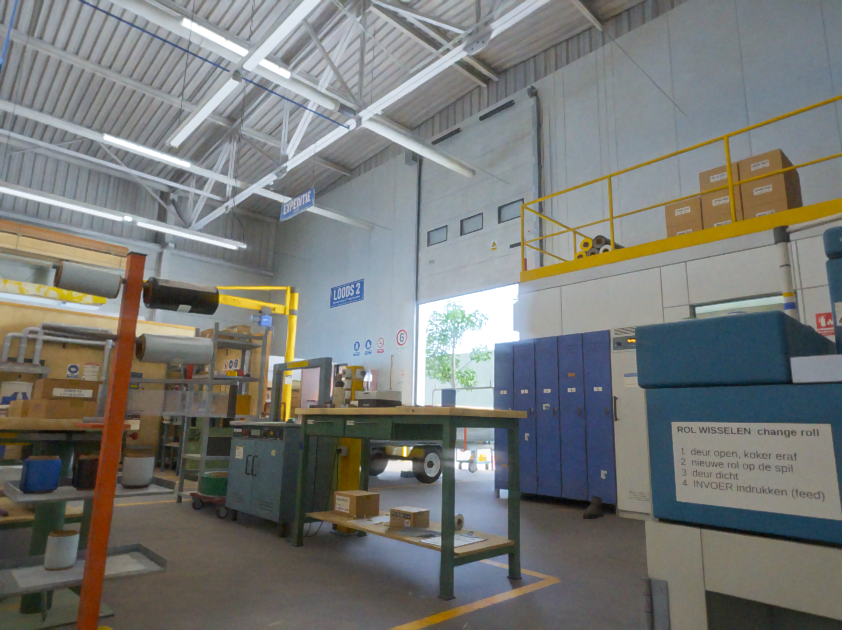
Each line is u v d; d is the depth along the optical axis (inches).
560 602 98.43
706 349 26.76
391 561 124.79
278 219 725.42
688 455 26.69
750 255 195.07
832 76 275.93
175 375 367.20
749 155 299.52
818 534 22.48
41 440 89.36
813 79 282.06
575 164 384.38
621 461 196.79
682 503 26.56
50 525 88.25
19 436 87.76
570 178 385.72
